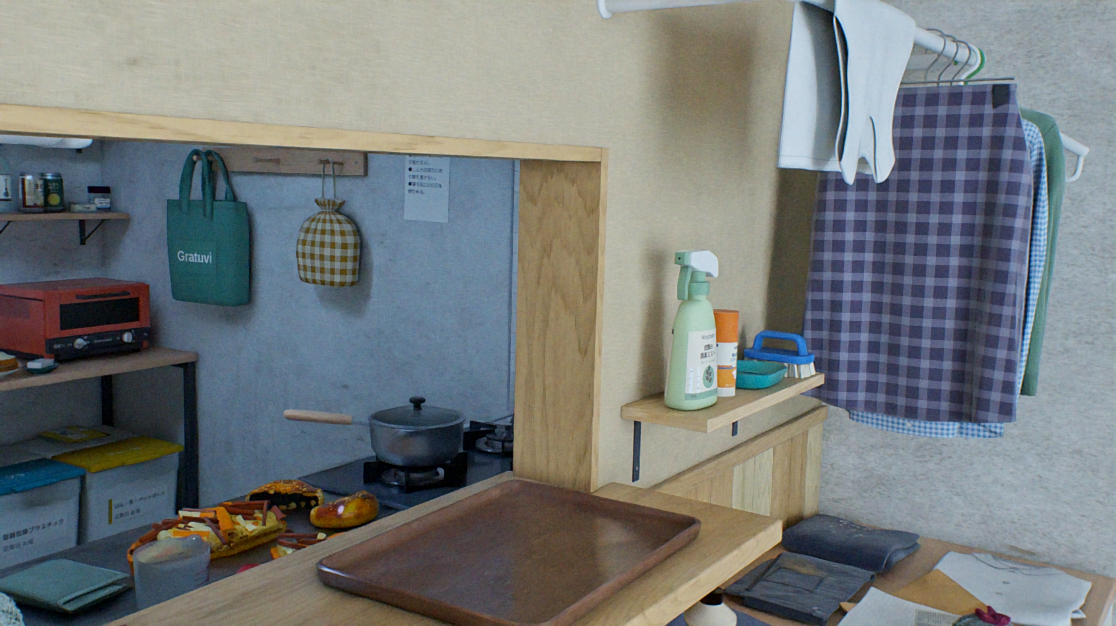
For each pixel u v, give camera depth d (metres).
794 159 1.291
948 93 1.645
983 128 1.624
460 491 1.408
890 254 1.720
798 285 2.003
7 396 3.336
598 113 1.350
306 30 0.935
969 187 1.647
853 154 1.337
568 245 1.397
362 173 2.834
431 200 2.726
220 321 3.254
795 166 1.293
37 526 2.972
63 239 3.435
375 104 1.013
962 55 1.793
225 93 0.870
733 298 1.759
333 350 2.988
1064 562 1.952
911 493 2.095
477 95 1.141
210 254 3.077
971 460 2.025
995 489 2.006
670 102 1.508
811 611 1.650
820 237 1.759
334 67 0.966
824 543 1.910
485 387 2.685
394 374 2.862
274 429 3.161
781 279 1.929
